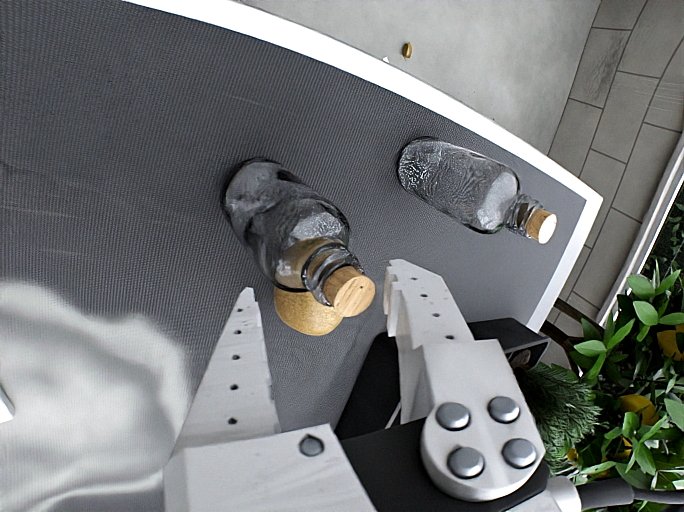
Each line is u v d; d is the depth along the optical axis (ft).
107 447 0.750
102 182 0.534
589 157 4.945
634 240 4.322
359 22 3.235
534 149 1.032
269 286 0.781
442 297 0.374
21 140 0.438
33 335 0.563
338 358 0.986
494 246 1.111
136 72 0.488
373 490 0.196
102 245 0.575
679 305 2.081
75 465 0.724
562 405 1.020
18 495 0.682
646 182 4.208
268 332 0.834
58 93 0.440
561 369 2.075
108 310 0.627
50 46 0.407
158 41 0.483
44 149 0.462
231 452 0.202
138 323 0.669
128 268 0.617
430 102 0.783
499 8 3.866
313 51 0.618
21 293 0.524
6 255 0.488
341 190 0.763
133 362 0.697
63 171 0.492
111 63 0.462
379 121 0.734
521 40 4.250
